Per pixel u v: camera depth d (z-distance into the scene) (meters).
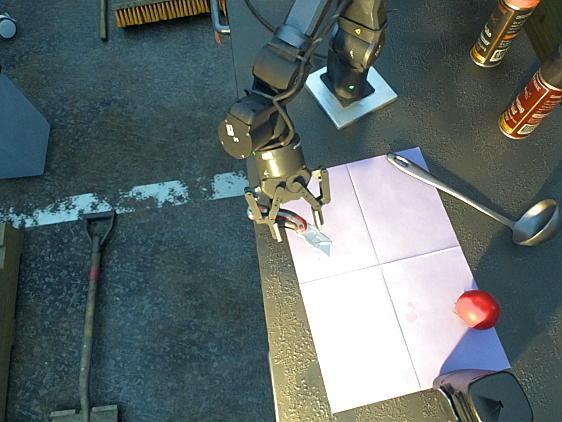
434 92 0.843
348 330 0.679
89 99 1.948
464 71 0.859
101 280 1.620
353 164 0.791
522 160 0.777
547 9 1.043
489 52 0.825
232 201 1.717
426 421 0.625
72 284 1.620
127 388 1.469
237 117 0.517
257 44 0.913
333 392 0.646
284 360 0.668
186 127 1.863
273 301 0.704
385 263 0.717
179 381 1.468
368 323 0.682
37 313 1.584
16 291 1.602
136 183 1.771
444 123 0.815
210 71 1.973
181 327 1.538
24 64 2.048
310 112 0.841
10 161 1.670
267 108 0.528
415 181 0.771
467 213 0.744
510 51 0.872
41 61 2.050
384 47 0.892
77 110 1.928
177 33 2.073
